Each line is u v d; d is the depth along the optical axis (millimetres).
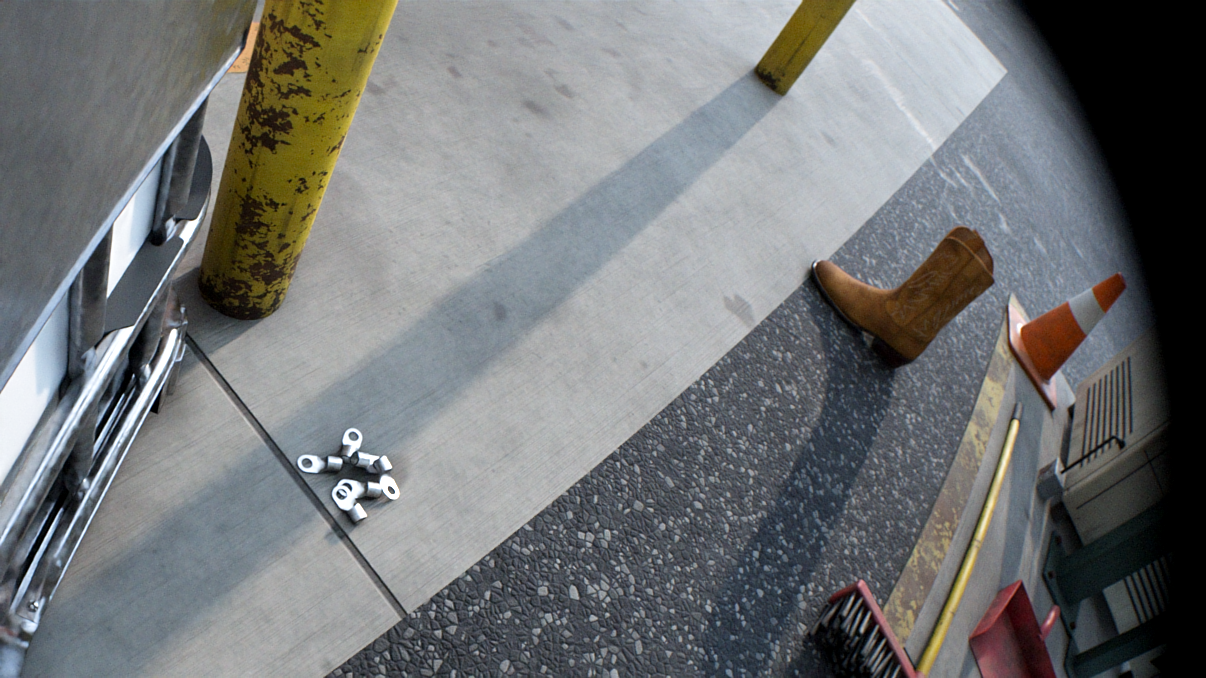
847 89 1896
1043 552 1258
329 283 1098
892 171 1731
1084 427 1330
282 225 889
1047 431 1457
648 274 1239
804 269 1370
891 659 970
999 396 1426
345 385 1037
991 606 1132
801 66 1590
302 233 923
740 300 1273
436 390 1060
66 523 780
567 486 1041
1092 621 1236
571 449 1065
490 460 1033
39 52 239
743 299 1276
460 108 1316
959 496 1230
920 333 1212
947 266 1072
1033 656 1092
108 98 320
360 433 1012
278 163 803
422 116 1285
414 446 1021
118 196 412
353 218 1154
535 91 1391
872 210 1578
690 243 1302
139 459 951
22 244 313
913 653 1054
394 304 1103
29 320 371
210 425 983
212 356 1021
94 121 320
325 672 893
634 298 1207
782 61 1610
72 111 292
